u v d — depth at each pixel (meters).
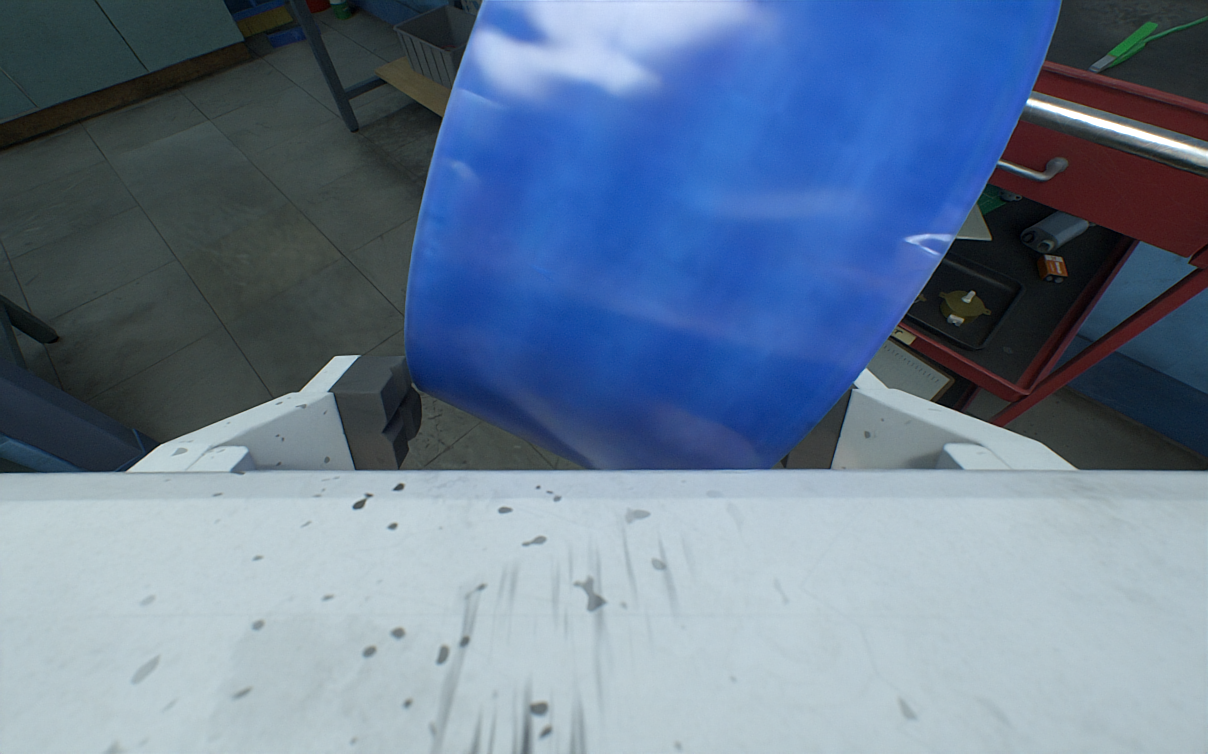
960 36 0.058
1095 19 0.569
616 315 0.068
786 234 0.060
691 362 0.069
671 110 0.059
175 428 1.289
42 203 1.867
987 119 0.058
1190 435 1.114
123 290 1.587
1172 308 0.512
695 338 0.067
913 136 0.058
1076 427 1.168
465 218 0.066
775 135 0.058
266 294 1.547
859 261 0.060
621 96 0.059
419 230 0.068
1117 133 0.406
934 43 0.058
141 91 2.283
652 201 0.061
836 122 0.058
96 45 2.065
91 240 1.734
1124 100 0.452
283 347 1.423
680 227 0.062
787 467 0.093
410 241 1.651
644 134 0.059
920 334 0.730
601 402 0.079
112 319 1.518
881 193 0.059
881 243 0.060
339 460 0.091
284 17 2.650
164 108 2.231
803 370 0.066
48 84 2.040
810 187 0.059
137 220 1.786
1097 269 0.819
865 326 0.063
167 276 1.614
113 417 1.317
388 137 2.015
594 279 0.066
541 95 0.059
